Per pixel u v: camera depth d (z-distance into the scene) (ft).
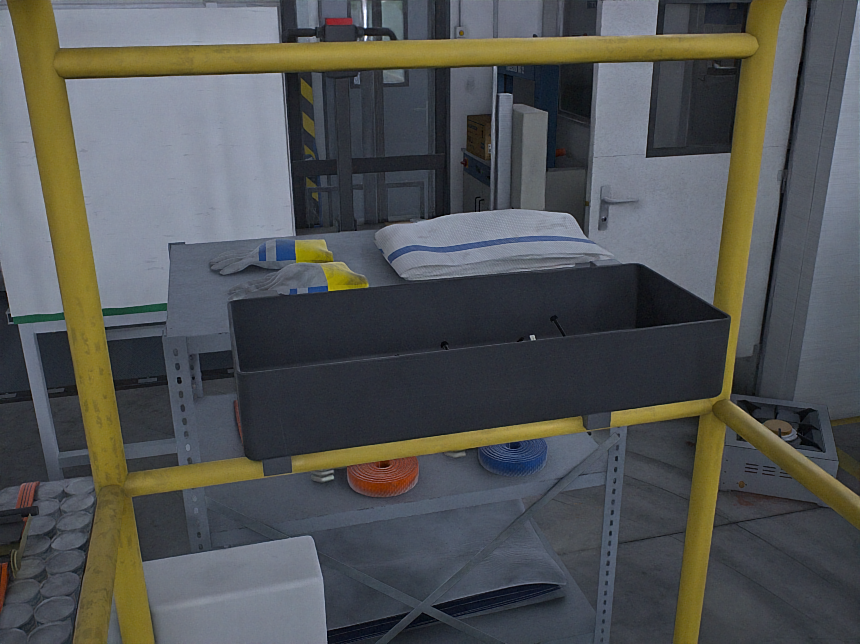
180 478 2.913
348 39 10.928
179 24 8.934
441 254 5.500
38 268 9.421
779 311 12.380
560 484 5.480
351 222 11.844
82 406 2.742
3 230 9.213
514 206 11.864
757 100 2.970
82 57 2.383
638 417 3.329
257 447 2.251
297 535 6.543
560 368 2.413
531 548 6.469
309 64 2.549
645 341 2.457
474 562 5.519
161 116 9.189
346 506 5.204
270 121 9.505
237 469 2.959
